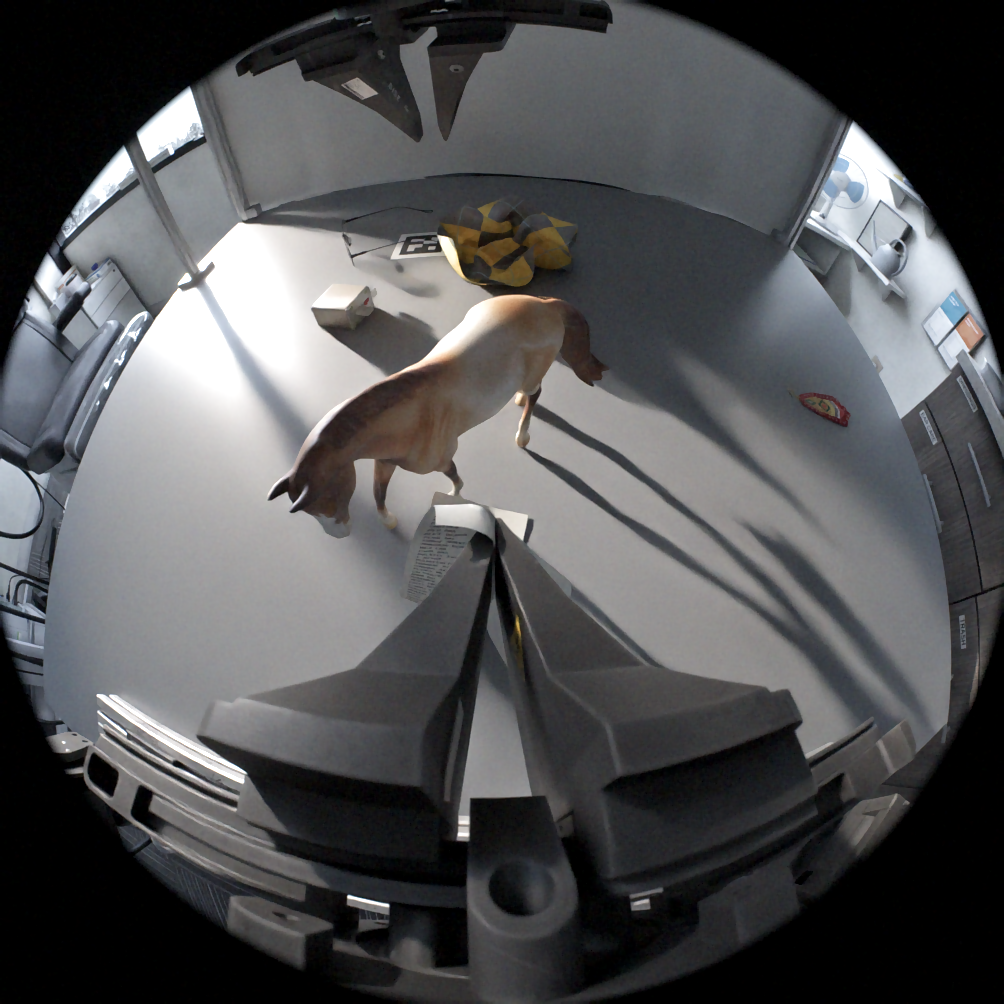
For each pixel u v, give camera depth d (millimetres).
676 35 183
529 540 259
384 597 241
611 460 285
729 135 358
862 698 195
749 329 370
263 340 342
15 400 427
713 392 320
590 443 291
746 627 233
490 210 360
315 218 478
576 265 395
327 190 539
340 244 424
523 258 357
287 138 396
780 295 422
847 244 799
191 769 151
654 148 436
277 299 374
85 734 146
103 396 641
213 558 244
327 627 230
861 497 280
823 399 330
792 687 210
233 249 461
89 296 911
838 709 195
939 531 360
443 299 360
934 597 226
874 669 205
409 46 257
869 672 204
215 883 457
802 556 254
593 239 429
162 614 220
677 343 345
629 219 472
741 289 410
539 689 56
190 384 321
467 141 479
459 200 480
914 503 280
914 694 181
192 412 304
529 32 237
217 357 336
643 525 265
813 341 381
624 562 254
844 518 270
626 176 517
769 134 317
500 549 87
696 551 257
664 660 226
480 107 402
